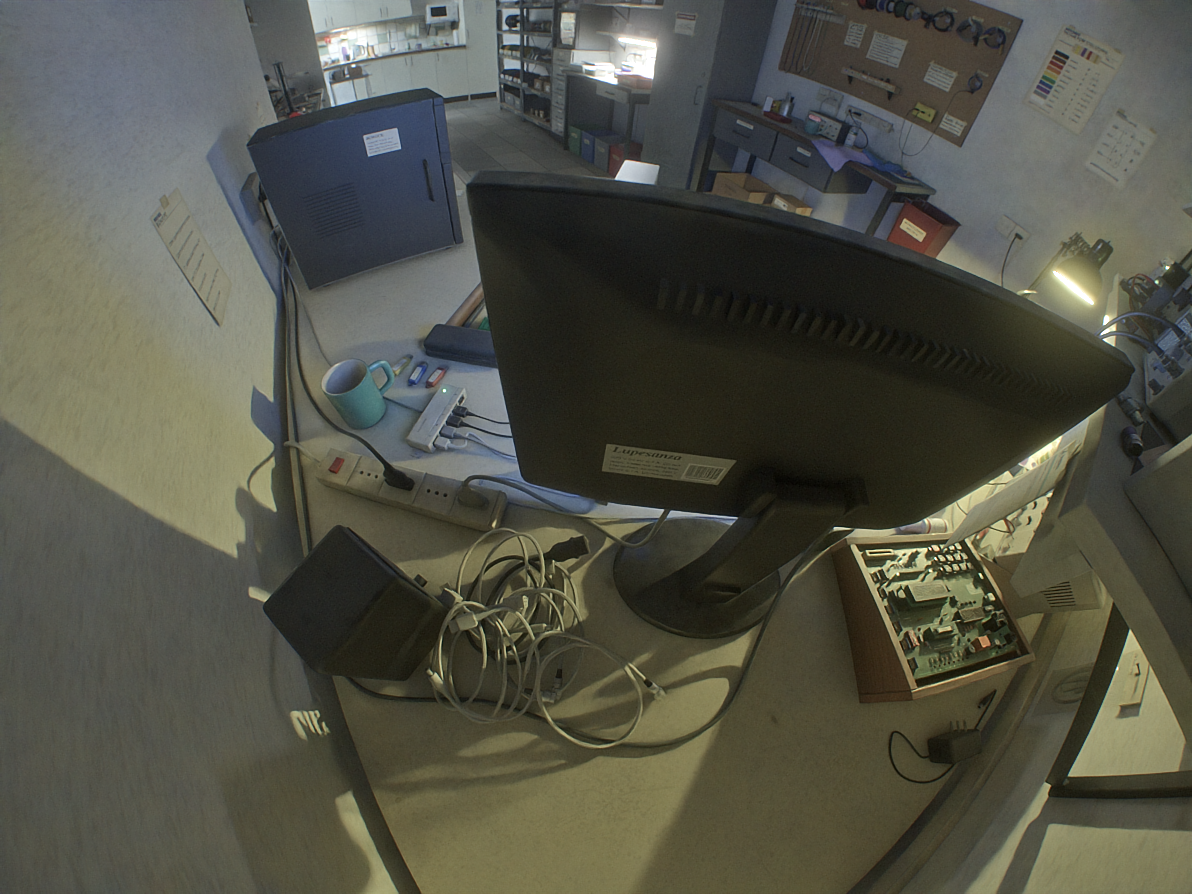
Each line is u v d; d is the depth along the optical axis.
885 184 1.368
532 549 0.522
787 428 0.227
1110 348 0.162
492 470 0.583
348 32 3.635
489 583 0.491
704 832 0.341
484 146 3.498
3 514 0.100
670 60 2.052
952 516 0.597
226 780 0.190
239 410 0.482
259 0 2.008
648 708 0.421
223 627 0.287
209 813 0.156
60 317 0.168
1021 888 0.153
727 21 1.612
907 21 1.107
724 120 1.935
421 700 0.398
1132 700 0.212
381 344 0.715
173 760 0.156
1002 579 0.481
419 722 0.388
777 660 0.459
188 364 0.370
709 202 0.157
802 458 0.254
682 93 2.135
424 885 0.283
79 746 0.095
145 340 0.288
